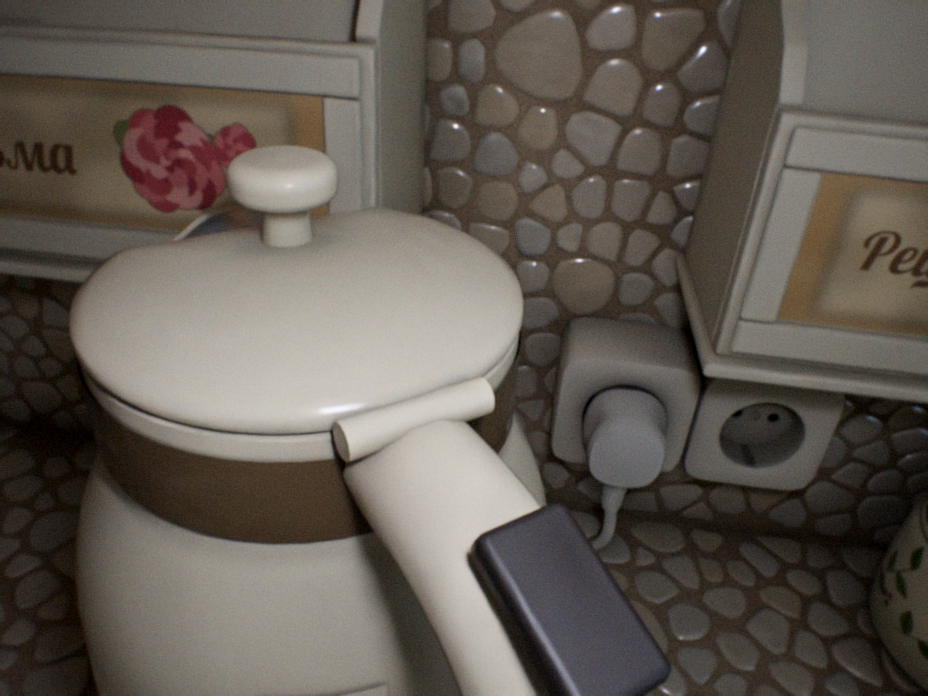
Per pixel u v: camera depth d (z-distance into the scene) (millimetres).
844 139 211
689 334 359
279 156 150
